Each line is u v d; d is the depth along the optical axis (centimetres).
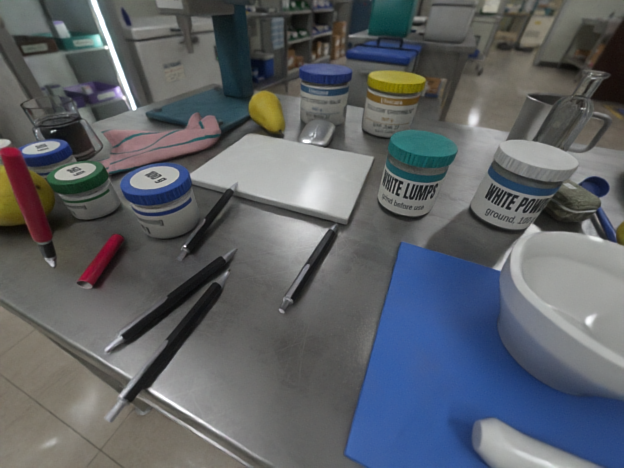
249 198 36.1
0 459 79.8
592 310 21.6
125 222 32.2
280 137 52.4
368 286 26.2
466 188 40.4
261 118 51.5
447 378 19.7
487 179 32.8
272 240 30.7
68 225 31.5
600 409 18.5
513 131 46.9
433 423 17.6
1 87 137.9
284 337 22.1
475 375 19.9
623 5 505.1
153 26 175.2
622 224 28.4
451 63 153.6
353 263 28.4
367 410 18.0
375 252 29.7
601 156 50.4
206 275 25.8
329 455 16.5
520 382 19.7
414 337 22.0
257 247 29.7
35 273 26.2
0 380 95.6
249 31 269.1
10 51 121.0
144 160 41.6
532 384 19.6
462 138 54.8
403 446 16.7
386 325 22.7
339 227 32.7
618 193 40.6
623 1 502.4
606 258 20.6
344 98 54.8
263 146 46.3
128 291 25.0
